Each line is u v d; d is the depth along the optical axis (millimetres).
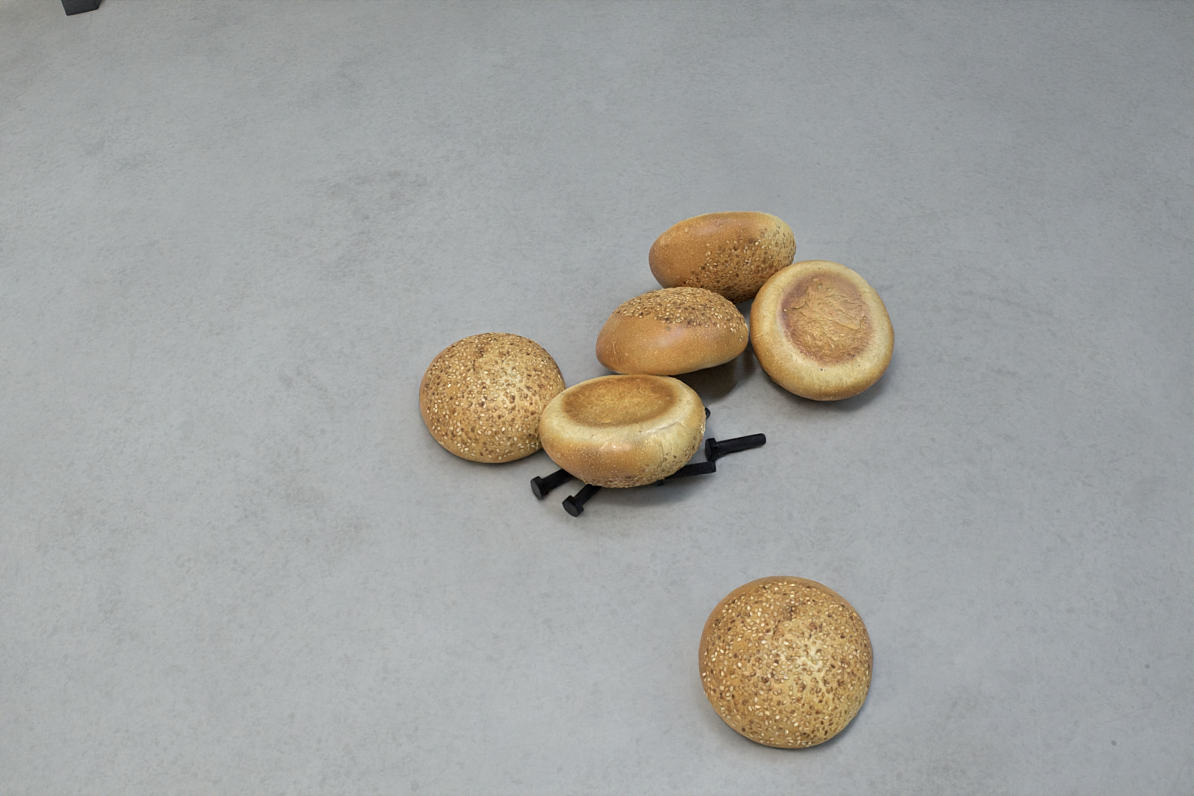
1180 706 438
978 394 554
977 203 649
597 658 470
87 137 736
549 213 655
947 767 430
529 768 438
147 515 525
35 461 549
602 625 480
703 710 452
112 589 498
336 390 572
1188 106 714
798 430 544
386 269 630
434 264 631
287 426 558
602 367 575
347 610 488
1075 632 465
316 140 714
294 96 750
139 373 586
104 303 624
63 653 476
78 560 509
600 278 618
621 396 515
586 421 497
